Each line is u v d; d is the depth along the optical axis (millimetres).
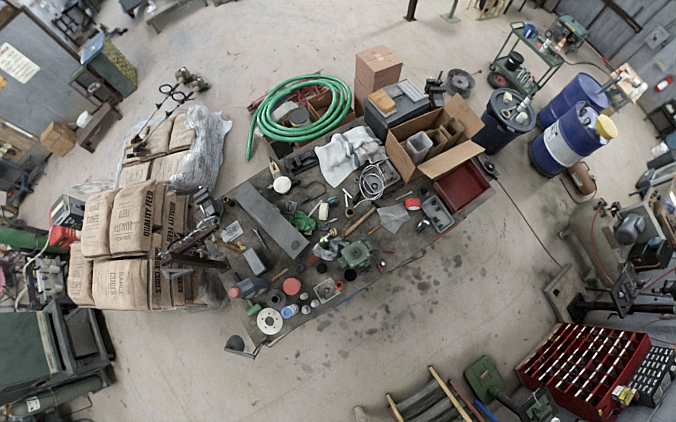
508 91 2215
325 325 2316
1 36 1236
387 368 2198
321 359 2228
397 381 2160
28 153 2572
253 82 3107
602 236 1924
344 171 1840
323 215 1658
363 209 1775
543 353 1969
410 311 2341
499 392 1879
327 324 2318
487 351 2206
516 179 2698
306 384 2159
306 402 2107
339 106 2424
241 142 2843
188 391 2094
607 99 1938
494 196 2640
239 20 3588
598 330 1647
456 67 3174
